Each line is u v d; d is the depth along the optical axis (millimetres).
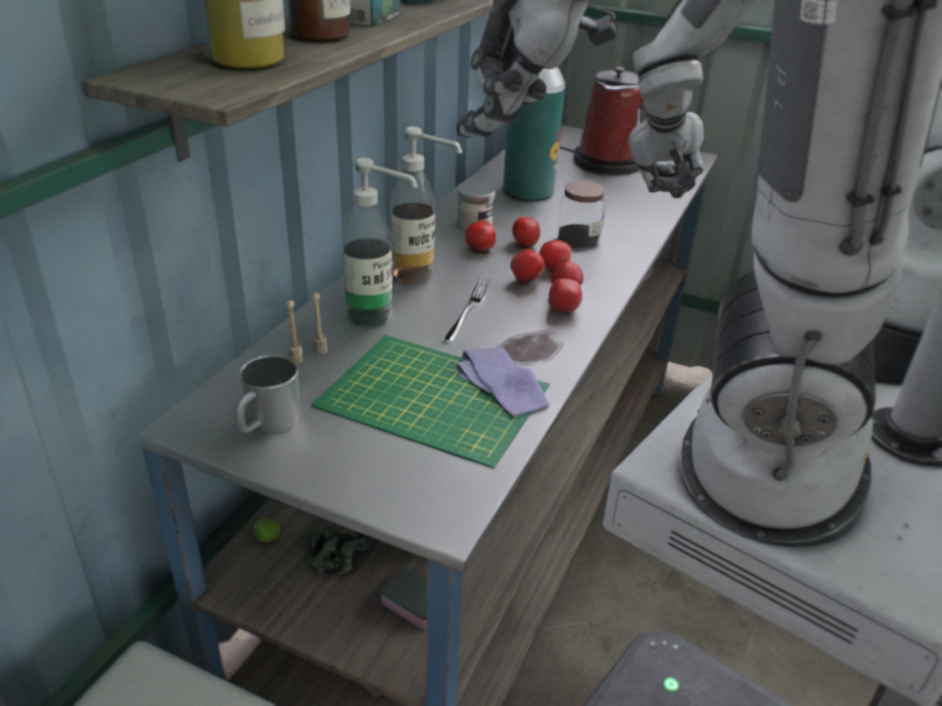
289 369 1196
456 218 1811
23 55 967
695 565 779
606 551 2086
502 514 1539
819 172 485
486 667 1632
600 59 2326
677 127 1221
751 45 2145
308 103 1507
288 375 1203
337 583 1388
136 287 1264
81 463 1246
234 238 1420
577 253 1695
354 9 1300
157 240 1248
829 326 555
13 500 1128
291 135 1493
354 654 1275
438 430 1197
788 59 462
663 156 1266
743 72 2185
